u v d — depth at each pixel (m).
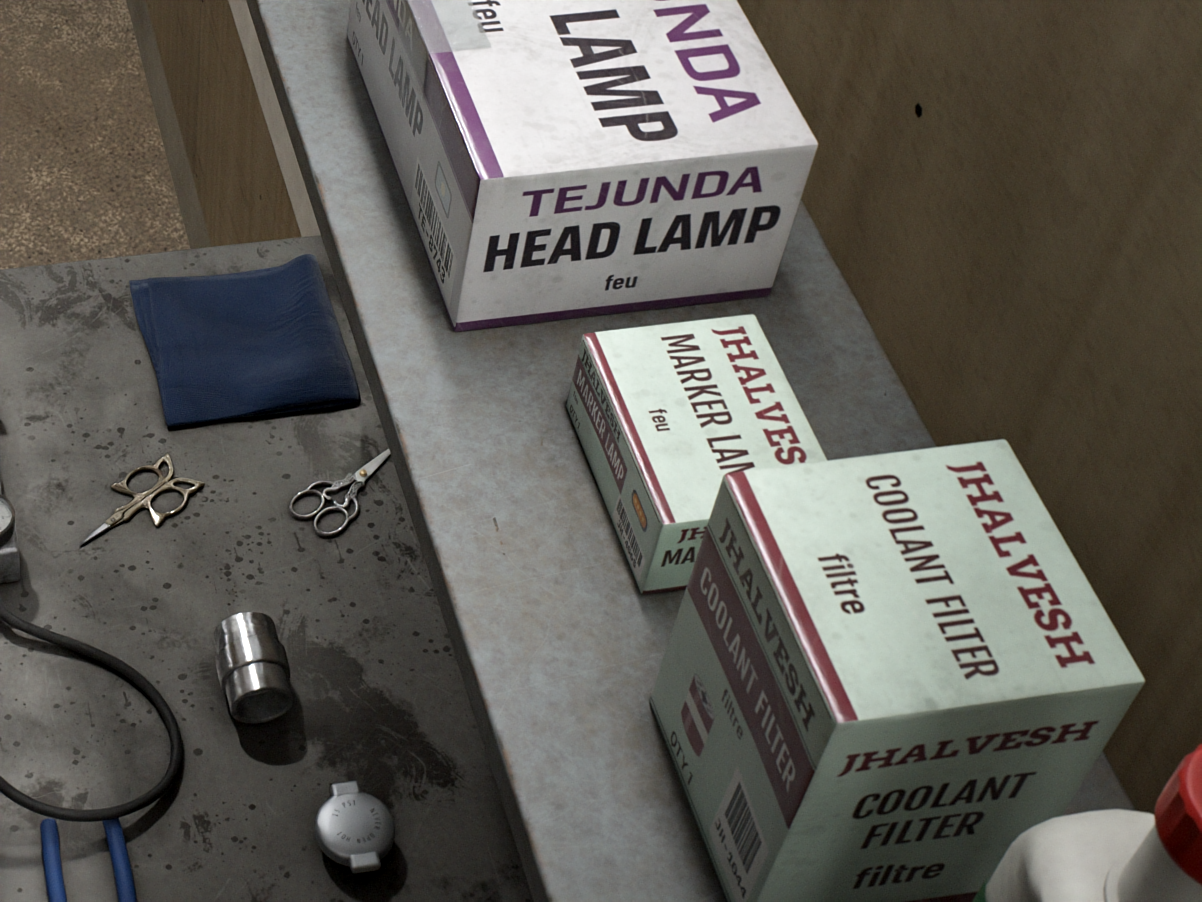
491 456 0.975
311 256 2.021
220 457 1.885
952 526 0.762
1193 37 0.793
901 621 0.733
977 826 0.776
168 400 1.920
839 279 1.052
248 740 1.687
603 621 0.913
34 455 1.886
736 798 0.803
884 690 0.714
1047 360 0.917
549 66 1.009
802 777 0.738
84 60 3.655
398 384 1.005
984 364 0.970
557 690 0.889
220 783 1.661
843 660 0.722
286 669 1.689
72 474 1.871
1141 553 0.864
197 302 2.003
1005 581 0.745
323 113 1.136
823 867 0.781
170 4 3.256
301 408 1.922
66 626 1.761
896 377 1.008
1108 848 0.635
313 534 1.826
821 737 0.718
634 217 0.988
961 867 0.798
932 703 0.710
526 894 1.596
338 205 1.088
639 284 1.022
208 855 1.618
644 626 0.911
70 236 3.362
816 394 1.001
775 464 0.907
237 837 1.629
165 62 3.375
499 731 0.875
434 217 1.038
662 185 0.975
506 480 0.965
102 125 3.541
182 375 1.940
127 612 1.771
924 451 0.784
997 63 0.930
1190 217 0.807
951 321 0.995
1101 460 0.885
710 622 0.807
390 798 1.652
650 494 0.897
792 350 1.020
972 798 0.760
